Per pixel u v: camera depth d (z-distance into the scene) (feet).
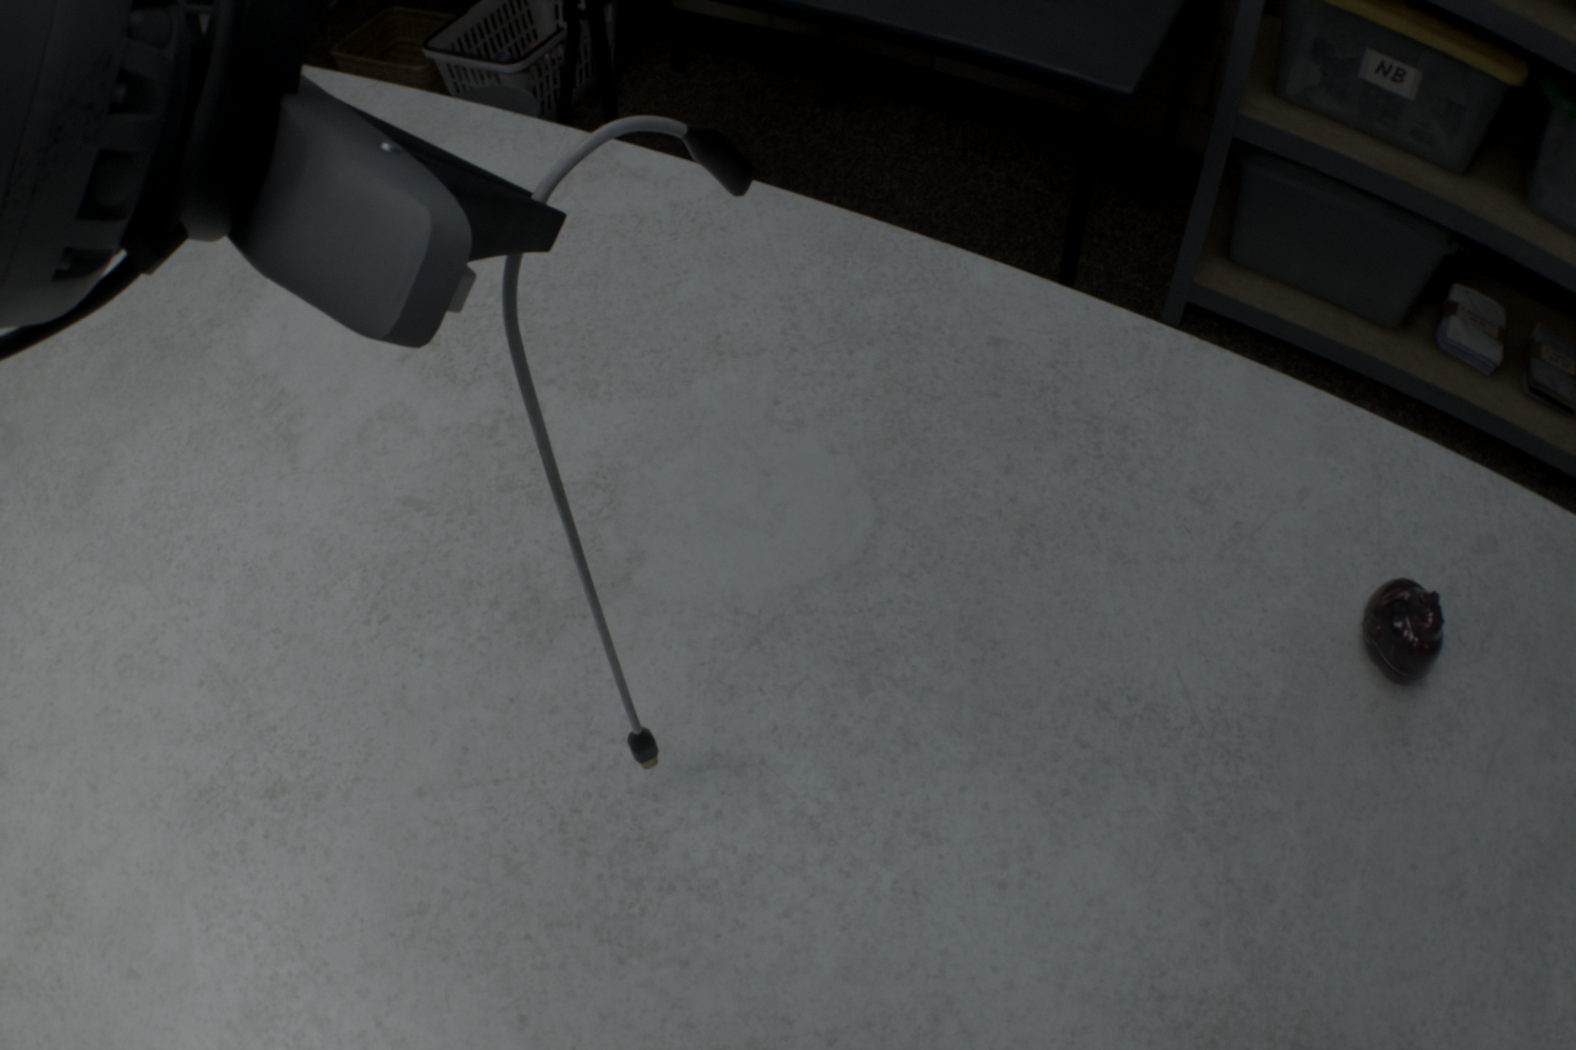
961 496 2.528
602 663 2.313
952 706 2.234
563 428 2.679
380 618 2.388
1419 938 1.884
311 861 2.065
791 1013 1.896
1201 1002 1.863
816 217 3.096
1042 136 7.560
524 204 1.016
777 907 2.011
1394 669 2.155
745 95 8.012
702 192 3.178
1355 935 1.905
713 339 2.831
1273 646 2.280
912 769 2.160
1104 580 2.390
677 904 2.018
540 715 2.248
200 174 0.669
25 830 2.074
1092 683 2.251
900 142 7.612
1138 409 2.664
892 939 1.969
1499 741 2.111
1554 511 2.456
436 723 2.240
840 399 2.702
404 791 2.154
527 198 1.042
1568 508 5.680
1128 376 2.726
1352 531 2.442
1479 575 2.357
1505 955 1.833
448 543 2.497
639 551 2.469
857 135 7.670
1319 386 6.237
